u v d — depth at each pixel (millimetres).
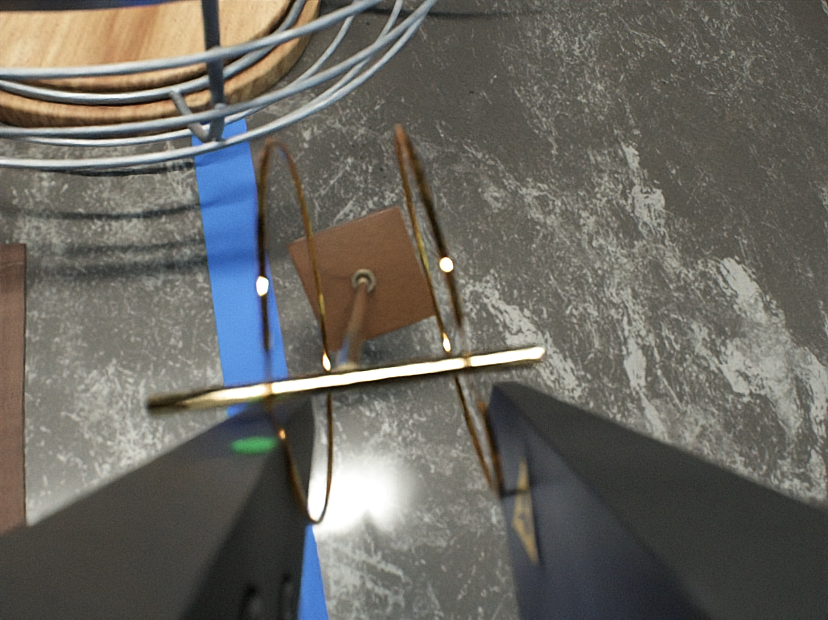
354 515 209
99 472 198
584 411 96
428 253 253
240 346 222
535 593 90
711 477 66
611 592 59
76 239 225
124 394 208
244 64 249
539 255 263
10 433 196
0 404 198
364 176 260
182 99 234
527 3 320
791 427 257
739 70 335
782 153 317
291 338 227
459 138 278
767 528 54
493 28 308
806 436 257
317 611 195
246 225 240
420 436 223
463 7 310
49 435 199
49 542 53
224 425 91
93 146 219
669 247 279
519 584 100
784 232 297
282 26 259
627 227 279
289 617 85
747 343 268
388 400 226
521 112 291
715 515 56
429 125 277
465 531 214
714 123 315
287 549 88
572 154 288
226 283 230
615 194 284
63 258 221
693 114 315
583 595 68
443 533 212
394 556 206
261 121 260
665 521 55
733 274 281
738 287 279
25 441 197
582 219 275
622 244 275
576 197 279
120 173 238
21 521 187
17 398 200
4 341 206
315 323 231
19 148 233
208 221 238
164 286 225
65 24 236
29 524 57
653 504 59
